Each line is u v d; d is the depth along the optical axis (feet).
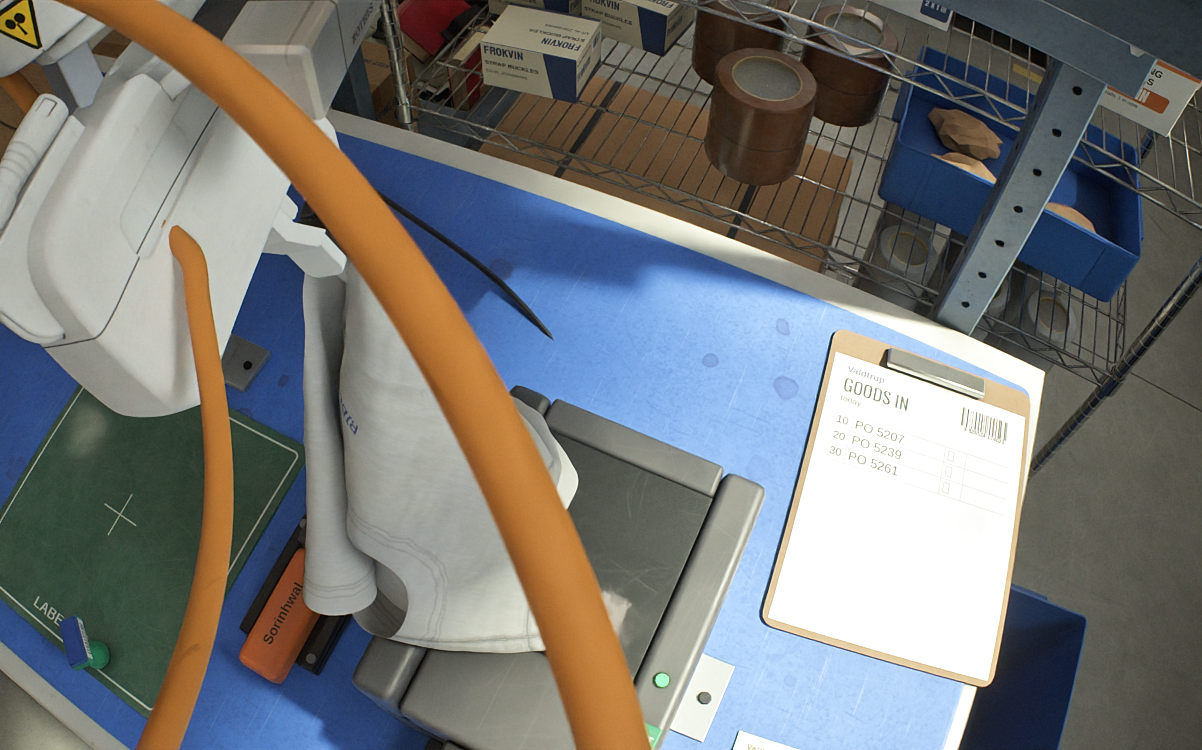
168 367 0.709
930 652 2.285
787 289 2.895
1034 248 3.766
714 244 2.990
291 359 2.740
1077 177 4.182
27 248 0.599
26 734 4.658
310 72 0.589
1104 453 5.801
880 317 2.856
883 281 3.901
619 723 0.255
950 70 4.134
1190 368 6.208
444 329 0.298
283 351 2.755
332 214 0.316
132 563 2.376
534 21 4.231
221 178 0.772
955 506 2.504
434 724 1.742
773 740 2.188
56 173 0.625
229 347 2.680
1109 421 5.938
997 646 2.287
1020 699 4.247
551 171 5.057
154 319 0.694
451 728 1.736
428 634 1.665
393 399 1.179
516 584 1.693
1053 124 1.983
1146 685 4.908
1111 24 0.826
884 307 2.877
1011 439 2.616
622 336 2.793
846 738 2.184
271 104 0.331
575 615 0.266
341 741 2.167
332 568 1.472
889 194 3.978
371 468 1.260
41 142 0.600
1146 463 5.759
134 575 2.358
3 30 0.545
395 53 4.019
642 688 1.738
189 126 0.736
